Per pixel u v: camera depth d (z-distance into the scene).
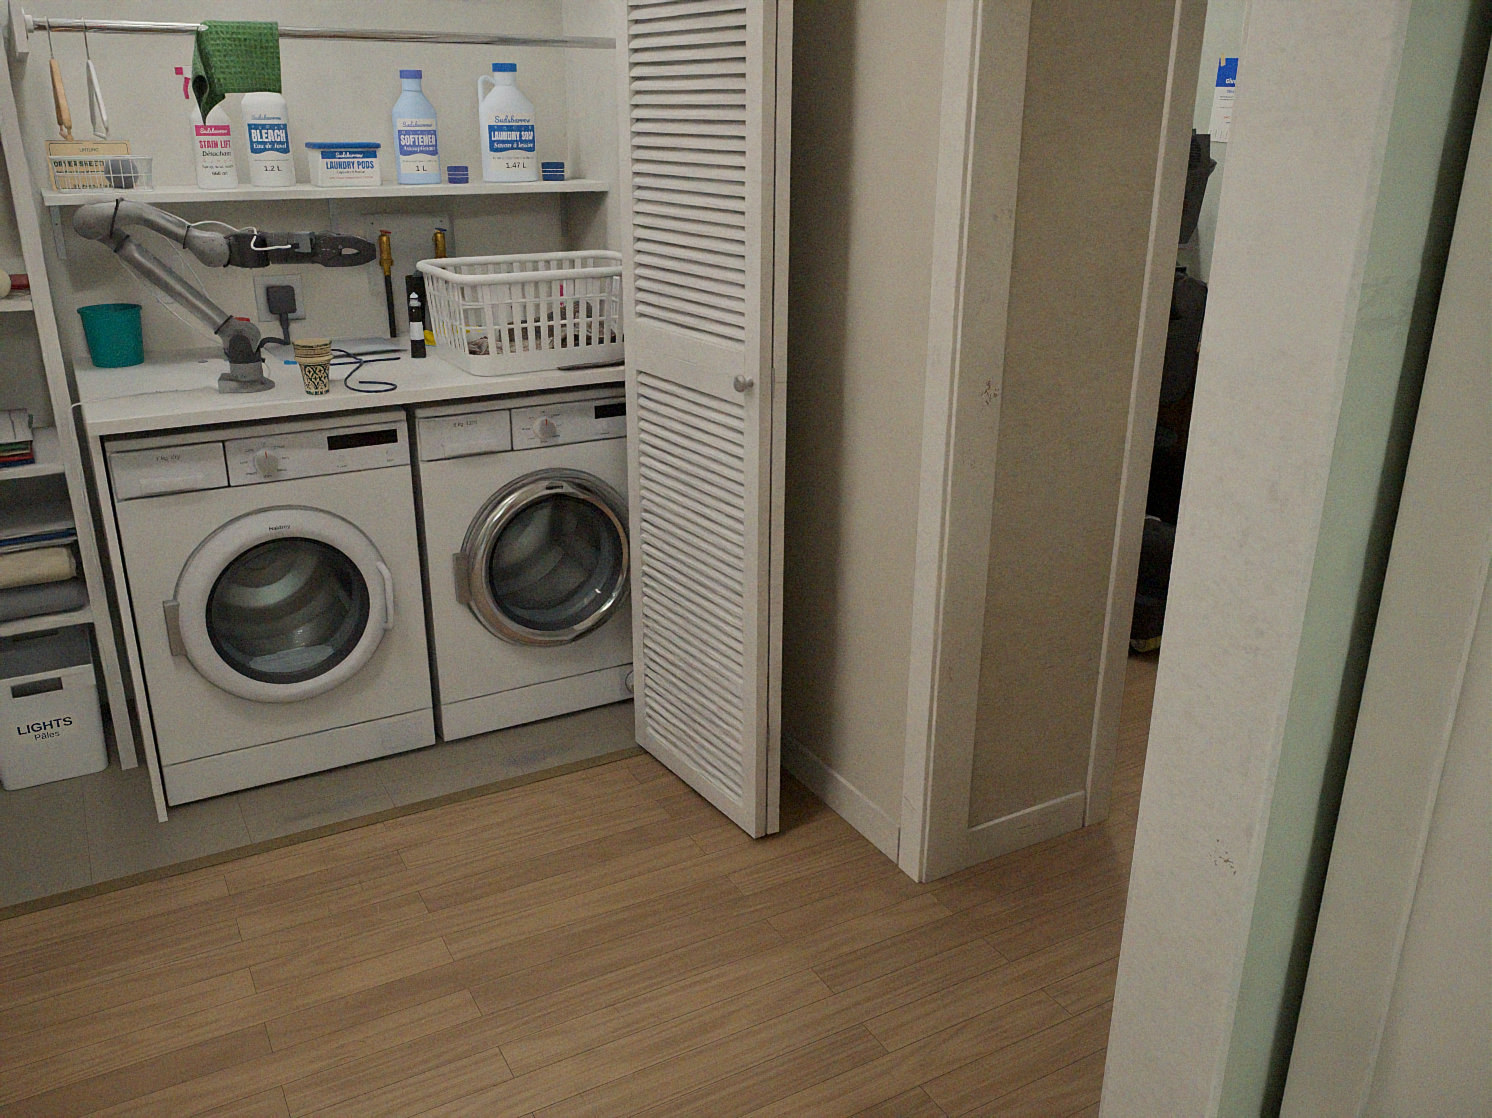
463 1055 2.049
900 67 2.154
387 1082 1.991
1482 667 0.799
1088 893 2.485
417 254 3.278
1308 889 0.956
